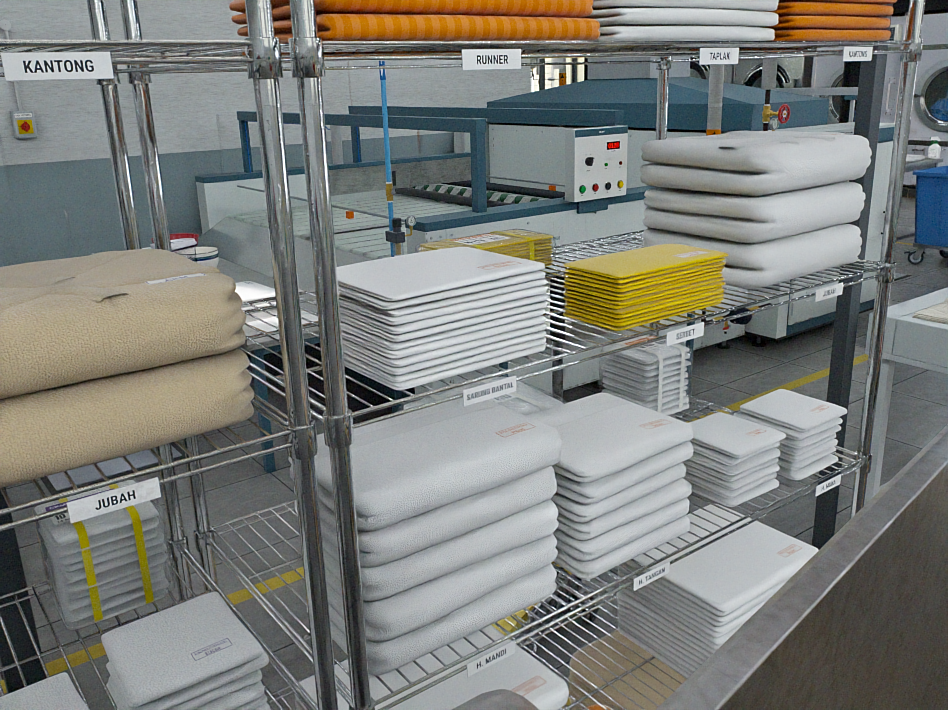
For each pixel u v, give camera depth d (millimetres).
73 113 5739
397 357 1025
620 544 1363
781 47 1586
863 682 321
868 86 2585
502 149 7104
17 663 1194
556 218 4189
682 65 6101
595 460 1303
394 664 1139
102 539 1252
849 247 1577
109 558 1267
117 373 845
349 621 1043
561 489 1334
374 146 7147
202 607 1078
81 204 5897
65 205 5838
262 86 827
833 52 1368
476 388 1077
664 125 1992
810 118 5486
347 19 891
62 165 5771
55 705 970
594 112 4447
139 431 854
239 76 6345
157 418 863
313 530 975
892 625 337
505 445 1197
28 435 798
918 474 343
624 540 1366
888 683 350
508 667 1423
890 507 318
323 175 883
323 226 896
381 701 1103
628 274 1241
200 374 896
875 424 2859
